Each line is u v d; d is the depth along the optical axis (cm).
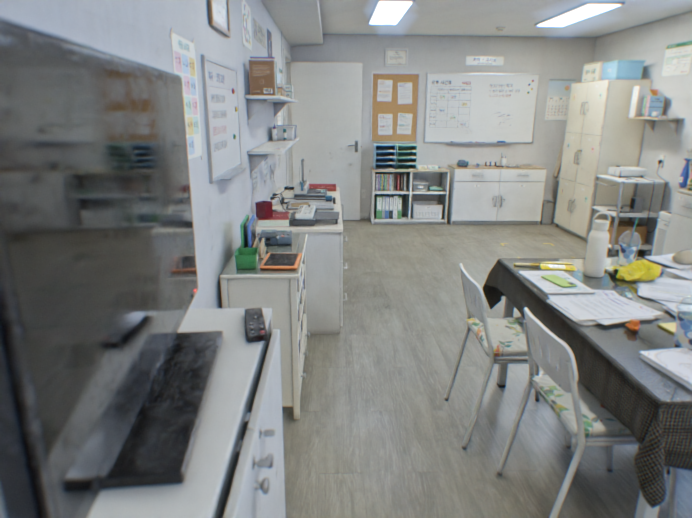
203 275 209.1
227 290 231.5
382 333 349.1
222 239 245.6
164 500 71.6
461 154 698.9
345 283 449.2
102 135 68.4
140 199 85.3
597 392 168.4
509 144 697.0
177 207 113.9
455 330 354.8
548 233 639.3
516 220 681.8
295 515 192.0
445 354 319.7
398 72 665.0
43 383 50.4
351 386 281.9
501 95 677.4
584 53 666.7
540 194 672.7
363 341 336.8
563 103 682.9
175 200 112.0
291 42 618.2
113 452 69.6
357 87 656.5
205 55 206.4
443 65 665.7
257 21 362.7
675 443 139.8
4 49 44.9
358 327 358.5
